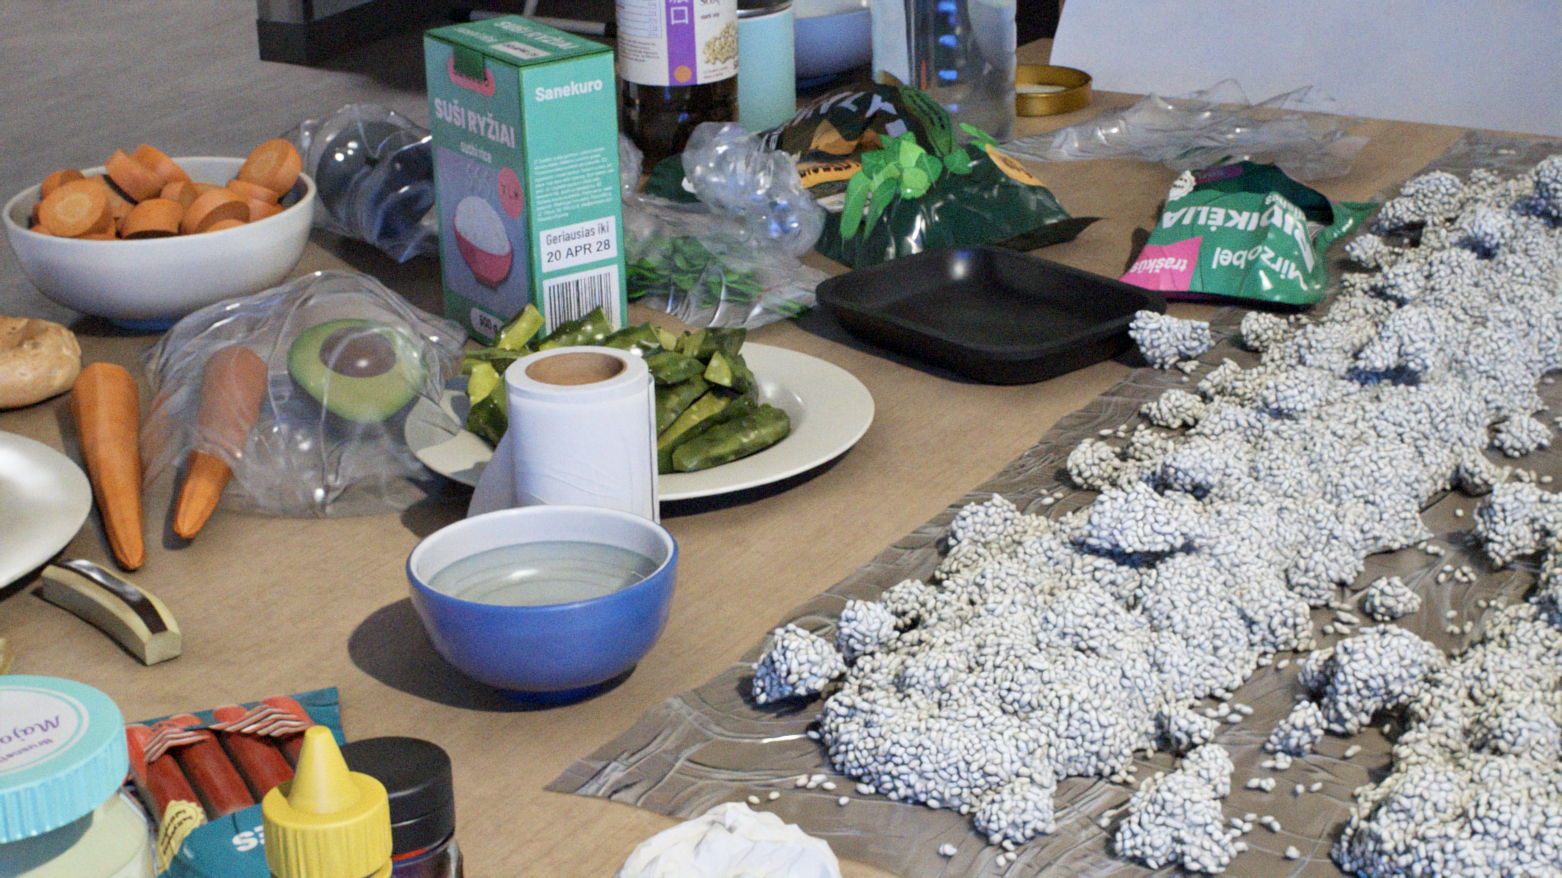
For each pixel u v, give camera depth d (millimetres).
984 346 1495
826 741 1142
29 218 1671
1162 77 2238
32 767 808
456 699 1195
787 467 1371
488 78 1525
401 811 903
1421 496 1336
